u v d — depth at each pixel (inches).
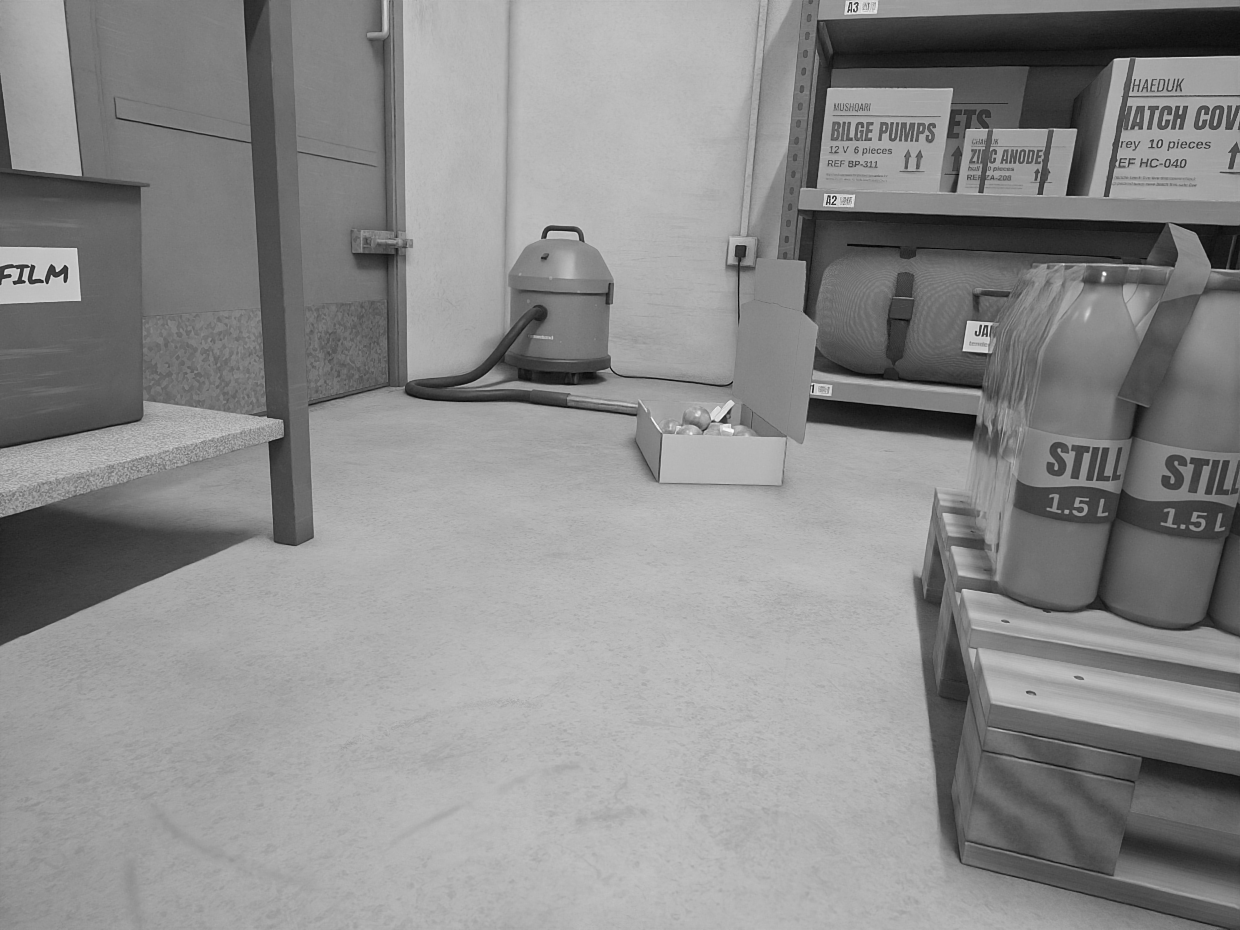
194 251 65.86
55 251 36.02
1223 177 70.92
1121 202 72.61
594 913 21.60
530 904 21.78
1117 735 21.91
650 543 49.08
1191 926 22.24
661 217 108.32
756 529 52.62
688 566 45.80
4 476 31.80
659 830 24.82
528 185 113.18
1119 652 26.19
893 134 78.27
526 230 114.74
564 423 80.92
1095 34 82.13
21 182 34.18
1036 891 23.19
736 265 105.68
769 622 39.34
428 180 95.22
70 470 33.01
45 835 23.29
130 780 25.78
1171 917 22.51
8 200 33.83
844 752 29.26
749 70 100.86
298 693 31.13
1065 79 90.71
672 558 46.87
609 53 105.76
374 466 62.27
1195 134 70.87
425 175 94.50
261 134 40.45
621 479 62.36
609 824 24.96
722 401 97.69
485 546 47.16
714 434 64.88
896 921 21.87
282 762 27.04
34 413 36.49
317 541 46.54
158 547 44.45
